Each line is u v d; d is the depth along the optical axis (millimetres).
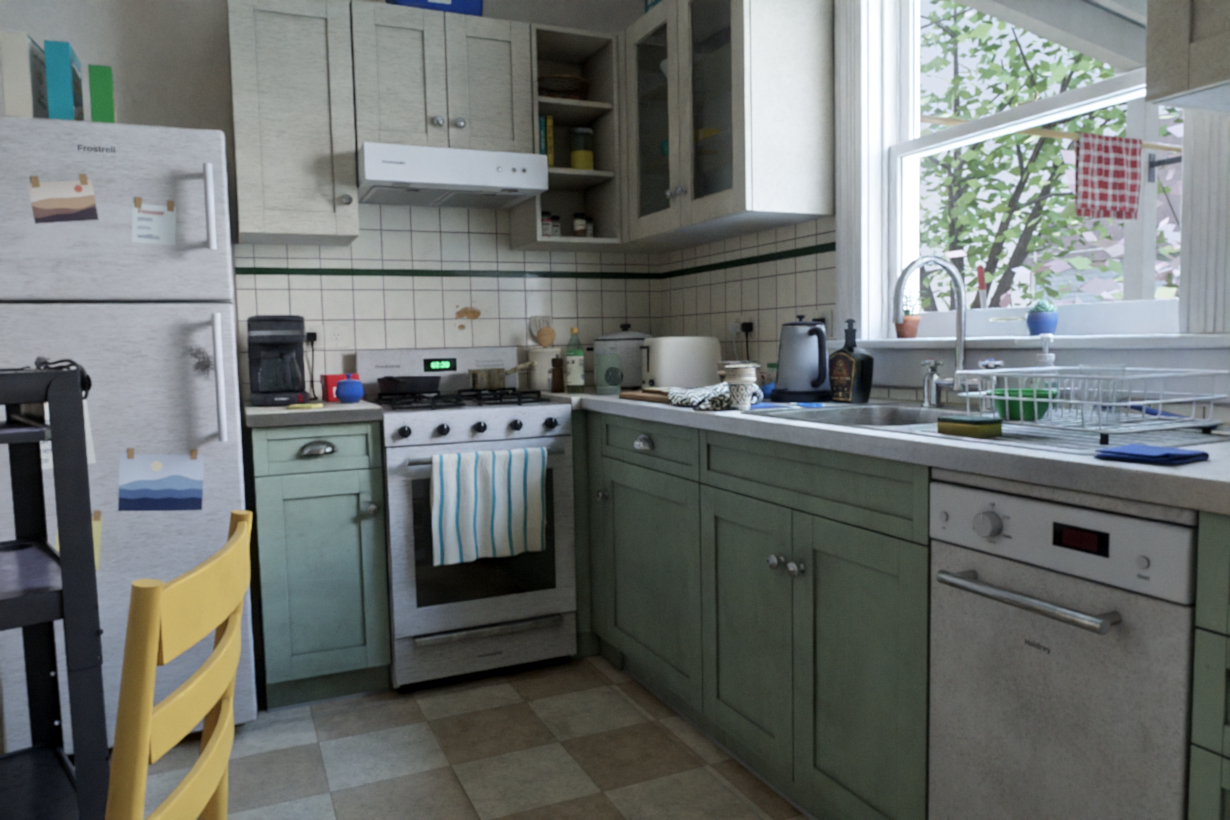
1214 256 1585
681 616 2370
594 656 3022
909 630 1550
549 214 3155
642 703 2619
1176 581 1095
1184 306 1638
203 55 2884
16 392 1450
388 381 2954
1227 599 1045
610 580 2790
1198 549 1074
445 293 3264
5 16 2651
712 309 3261
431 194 2943
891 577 1598
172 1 2836
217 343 2288
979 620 1399
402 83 2855
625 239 3179
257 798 2106
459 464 2629
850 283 2517
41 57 2458
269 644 2532
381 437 2652
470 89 2949
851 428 1688
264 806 2068
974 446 1375
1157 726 1132
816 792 1831
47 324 2178
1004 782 1368
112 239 2226
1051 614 1201
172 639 805
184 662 2359
